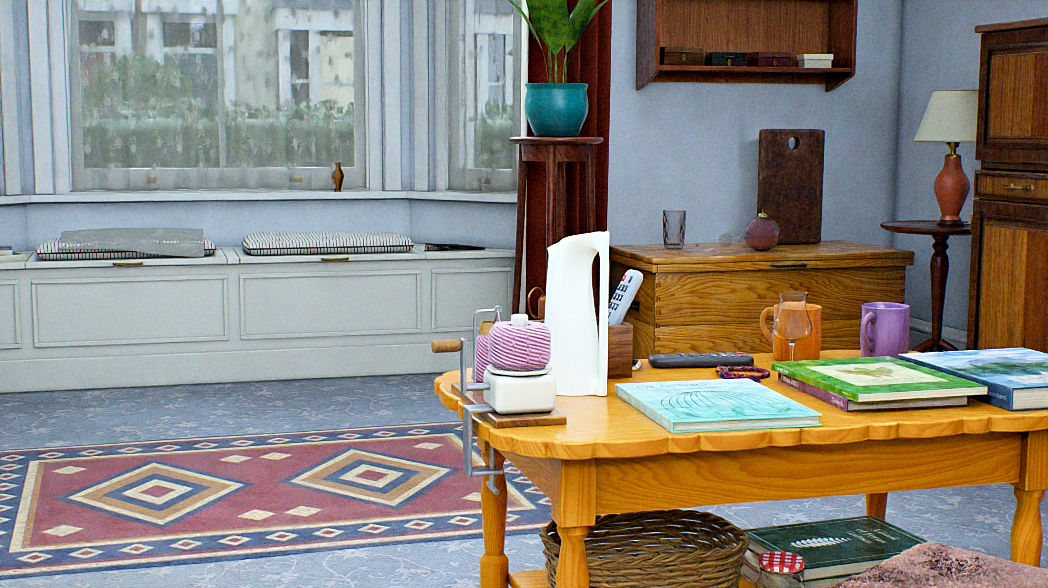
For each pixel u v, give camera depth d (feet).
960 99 13.804
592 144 13.879
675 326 14.168
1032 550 6.392
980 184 12.467
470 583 8.663
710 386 6.470
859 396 6.074
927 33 15.837
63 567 8.903
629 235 15.776
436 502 10.456
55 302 14.752
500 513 7.119
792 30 15.979
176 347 15.161
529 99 13.747
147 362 15.058
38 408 13.931
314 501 10.473
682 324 14.185
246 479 11.116
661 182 15.800
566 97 13.599
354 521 9.956
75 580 8.694
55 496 10.589
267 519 9.995
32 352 14.753
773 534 7.101
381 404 14.187
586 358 6.501
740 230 16.147
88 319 14.868
